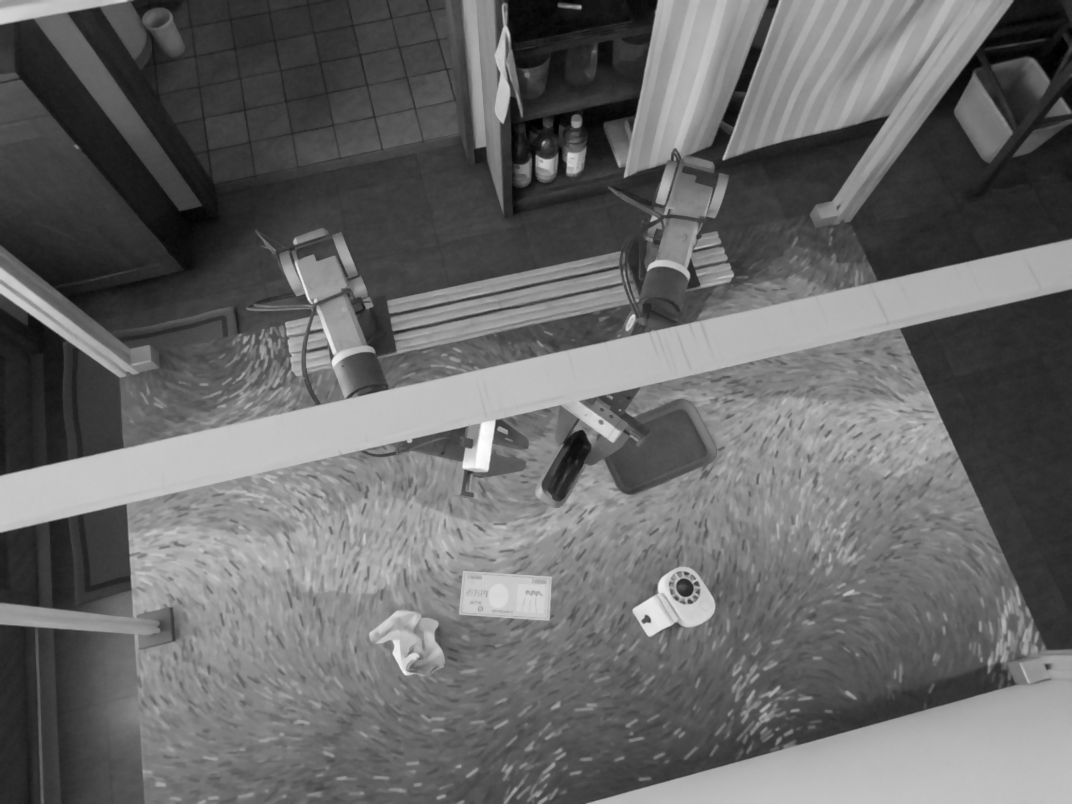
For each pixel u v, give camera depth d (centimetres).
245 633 122.4
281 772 115.2
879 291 53.2
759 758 114.3
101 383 223.9
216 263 239.2
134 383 137.7
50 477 48.3
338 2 278.4
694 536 128.0
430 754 116.1
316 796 114.1
